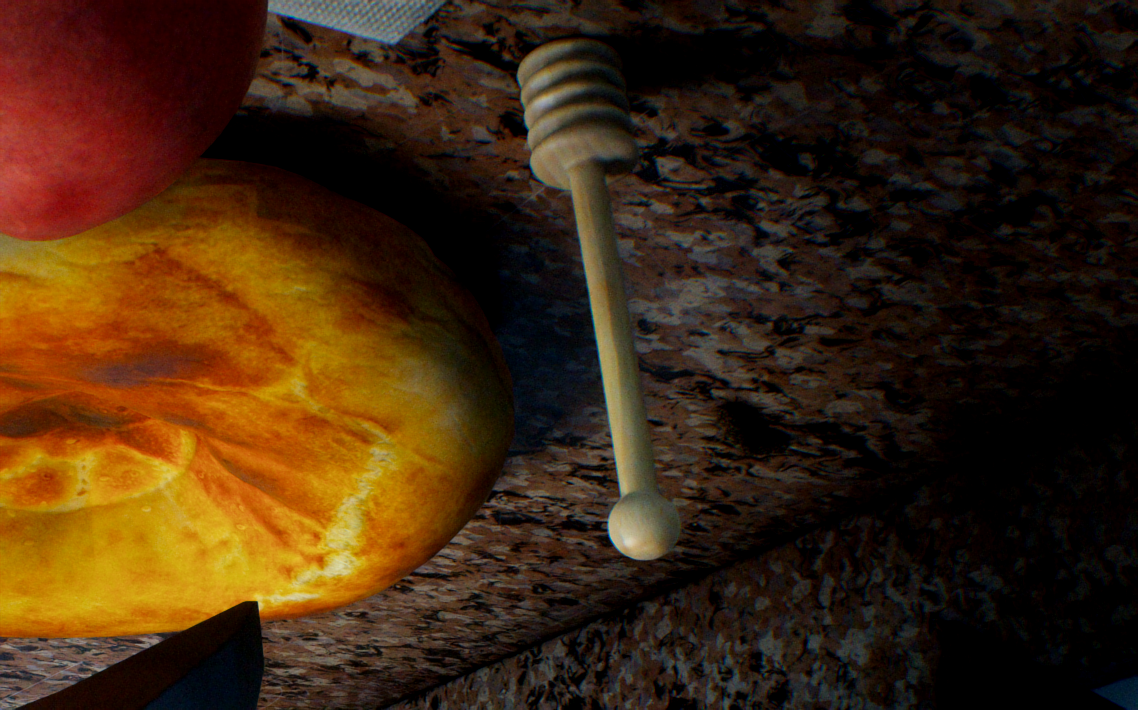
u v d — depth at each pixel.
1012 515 0.491
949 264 0.397
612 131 0.309
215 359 0.362
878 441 0.496
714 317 0.424
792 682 0.556
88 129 0.229
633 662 0.621
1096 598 0.462
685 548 0.577
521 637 0.664
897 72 0.325
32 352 0.356
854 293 0.412
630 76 0.329
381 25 0.313
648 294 0.413
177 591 0.491
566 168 0.318
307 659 0.683
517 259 0.397
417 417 0.390
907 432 0.490
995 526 0.496
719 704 0.582
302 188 0.343
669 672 0.605
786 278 0.405
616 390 0.299
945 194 0.368
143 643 0.660
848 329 0.430
